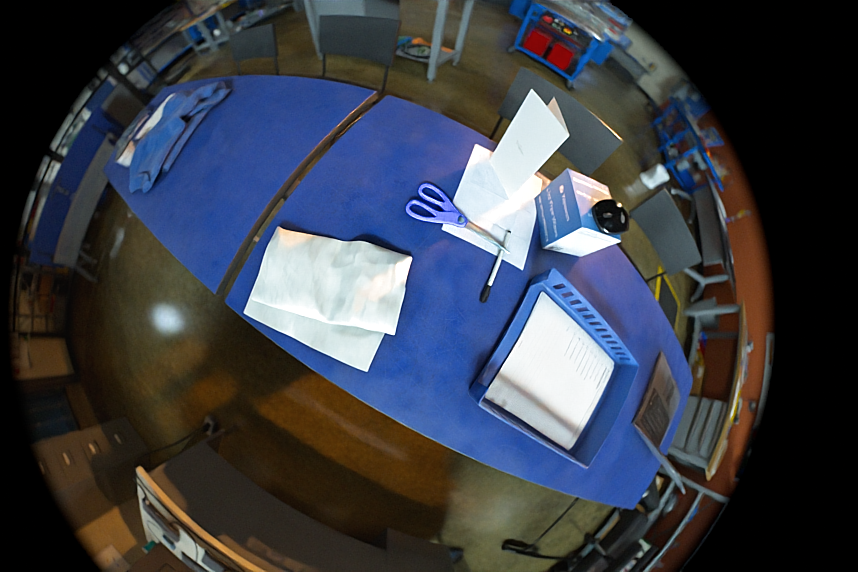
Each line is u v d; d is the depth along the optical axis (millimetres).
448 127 409
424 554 850
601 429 350
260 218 404
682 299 1176
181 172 403
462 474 1119
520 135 283
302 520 767
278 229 377
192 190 401
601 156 475
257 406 1123
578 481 384
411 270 397
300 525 732
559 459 387
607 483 383
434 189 395
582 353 386
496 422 389
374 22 407
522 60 1253
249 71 1219
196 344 1130
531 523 1103
